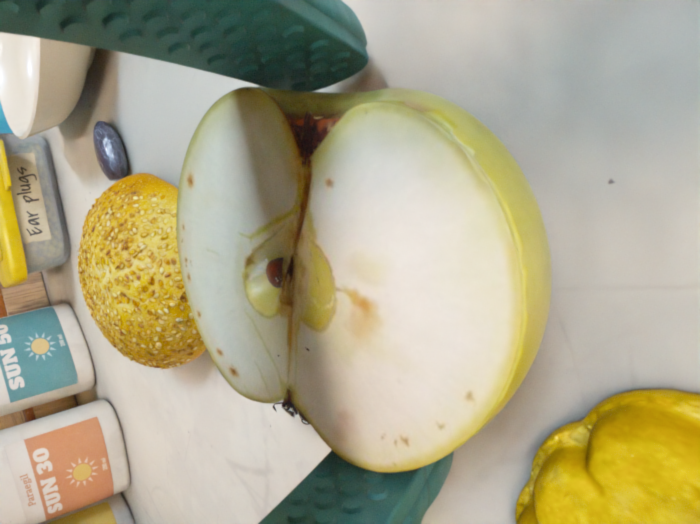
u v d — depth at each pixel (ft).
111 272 0.480
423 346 0.170
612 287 0.178
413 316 0.171
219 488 0.626
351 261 0.194
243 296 0.276
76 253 0.978
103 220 0.495
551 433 0.213
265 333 0.264
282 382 0.261
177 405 0.689
